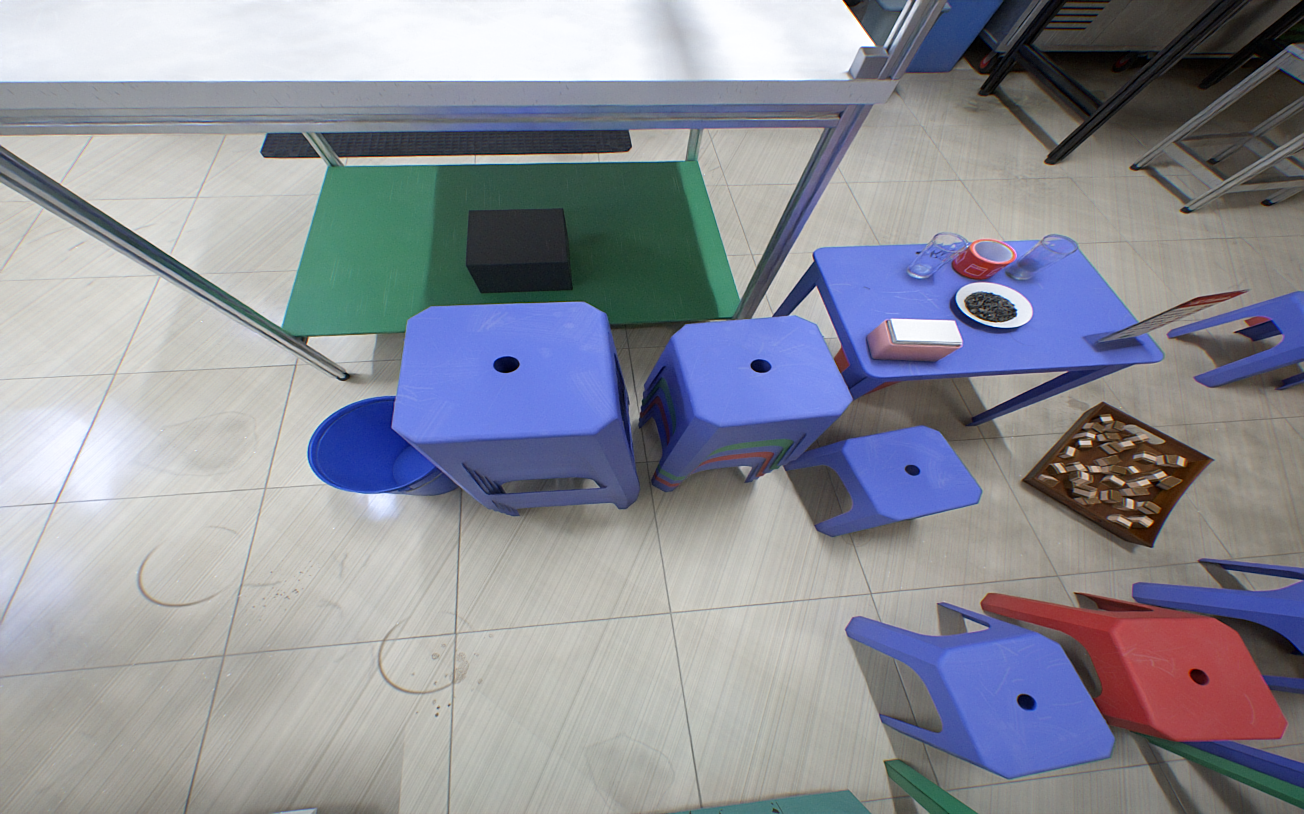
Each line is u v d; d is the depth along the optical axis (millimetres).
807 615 997
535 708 898
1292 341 1161
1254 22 1934
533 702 903
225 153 1643
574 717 894
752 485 1133
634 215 1249
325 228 1179
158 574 984
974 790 865
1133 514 1127
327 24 518
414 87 478
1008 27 1906
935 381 1302
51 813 798
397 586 991
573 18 548
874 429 1221
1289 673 982
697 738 886
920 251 899
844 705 921
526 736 877
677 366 659
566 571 1020
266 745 854
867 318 821
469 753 861
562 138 1755
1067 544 1096
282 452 1124
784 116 558
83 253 1397
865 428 1221
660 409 884
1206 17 1322
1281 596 846
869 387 847
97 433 1128
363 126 524
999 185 1738
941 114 1951
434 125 529
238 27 507
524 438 490
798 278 1468
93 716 864
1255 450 1238
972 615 904
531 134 1759
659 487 1106
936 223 1620
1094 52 2268
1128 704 743
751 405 614
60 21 498
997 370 779
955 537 1092
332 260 1129
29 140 1633
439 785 837
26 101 462
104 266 1376
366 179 1274
